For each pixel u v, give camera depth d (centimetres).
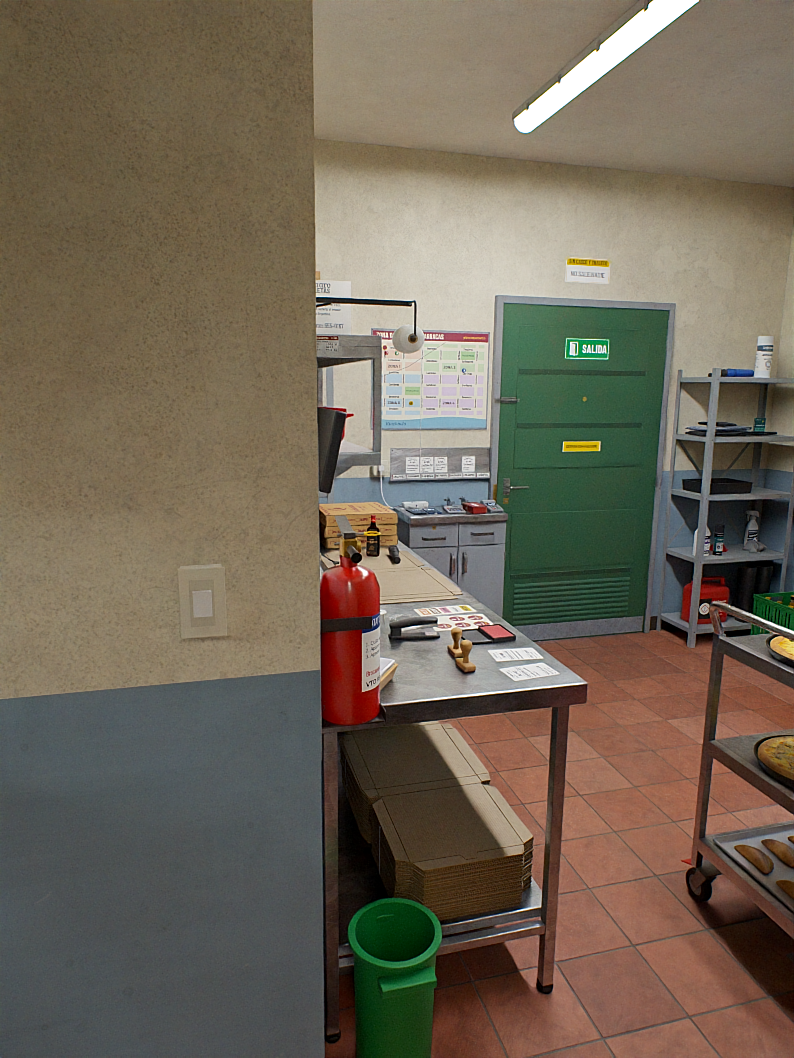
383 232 394.8
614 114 340.3
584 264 428.8
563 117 344.6
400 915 168.1
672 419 464.8
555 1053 175.9
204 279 112.1
